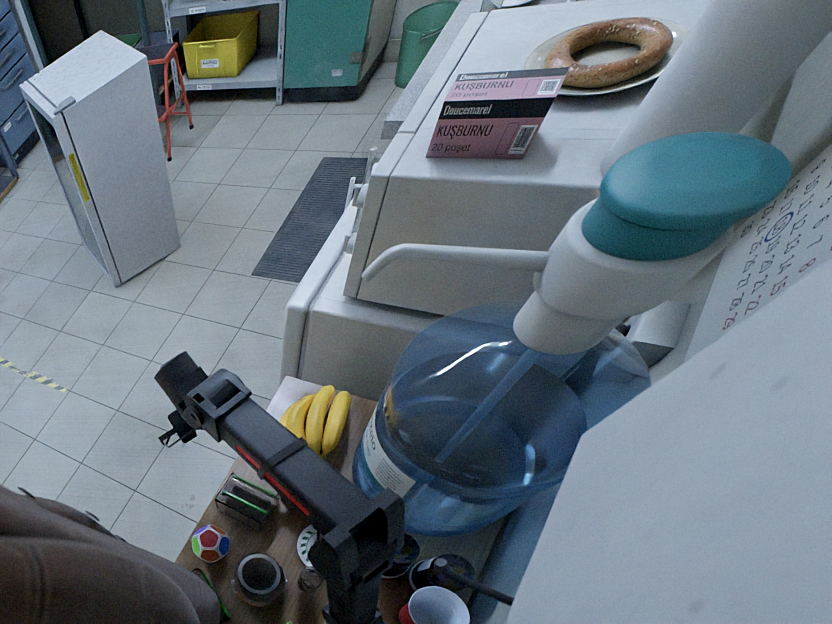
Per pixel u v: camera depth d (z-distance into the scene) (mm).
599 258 348
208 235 2341
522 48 686
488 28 730
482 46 717
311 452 445
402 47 2214
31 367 2351
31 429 2164
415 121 697
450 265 729
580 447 333
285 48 2337
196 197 2505
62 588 181
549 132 604
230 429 487
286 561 828
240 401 493
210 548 817
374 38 2221
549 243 626
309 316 965
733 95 436
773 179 288
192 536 907
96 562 211
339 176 2211
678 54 453
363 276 474
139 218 2117
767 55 407
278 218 2228
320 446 840
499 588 668
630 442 272
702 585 173
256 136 2564
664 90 468
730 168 296
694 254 325
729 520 176
